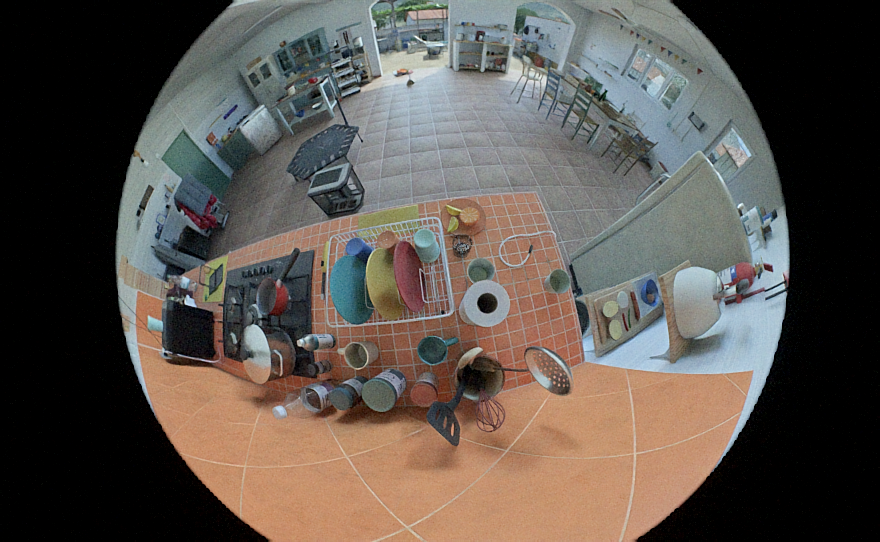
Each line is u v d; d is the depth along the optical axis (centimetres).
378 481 14.0
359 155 211.2
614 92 239.3
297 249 50.4
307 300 57.2
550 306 59.0
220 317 50.2
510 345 54.8
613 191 201.4
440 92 280.0
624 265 91.5
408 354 53.6
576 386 37.0
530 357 29.4
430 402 38.7
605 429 16.2
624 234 88.7
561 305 59.1
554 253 65.7
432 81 306.8
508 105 265.4
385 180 193.8
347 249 51.8
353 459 18.6
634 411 15.8
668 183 48.8
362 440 26.0
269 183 204.6
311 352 50.7
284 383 45.4
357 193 178.3
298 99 281.3
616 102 251.3
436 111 248.8
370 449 23.1
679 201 44.7
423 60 398.0
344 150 180.8
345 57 235.8
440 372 51.8
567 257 165.1
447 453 22.7
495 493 11.3
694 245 39.4
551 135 235.9
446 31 489.6
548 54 370.4
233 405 18.6
